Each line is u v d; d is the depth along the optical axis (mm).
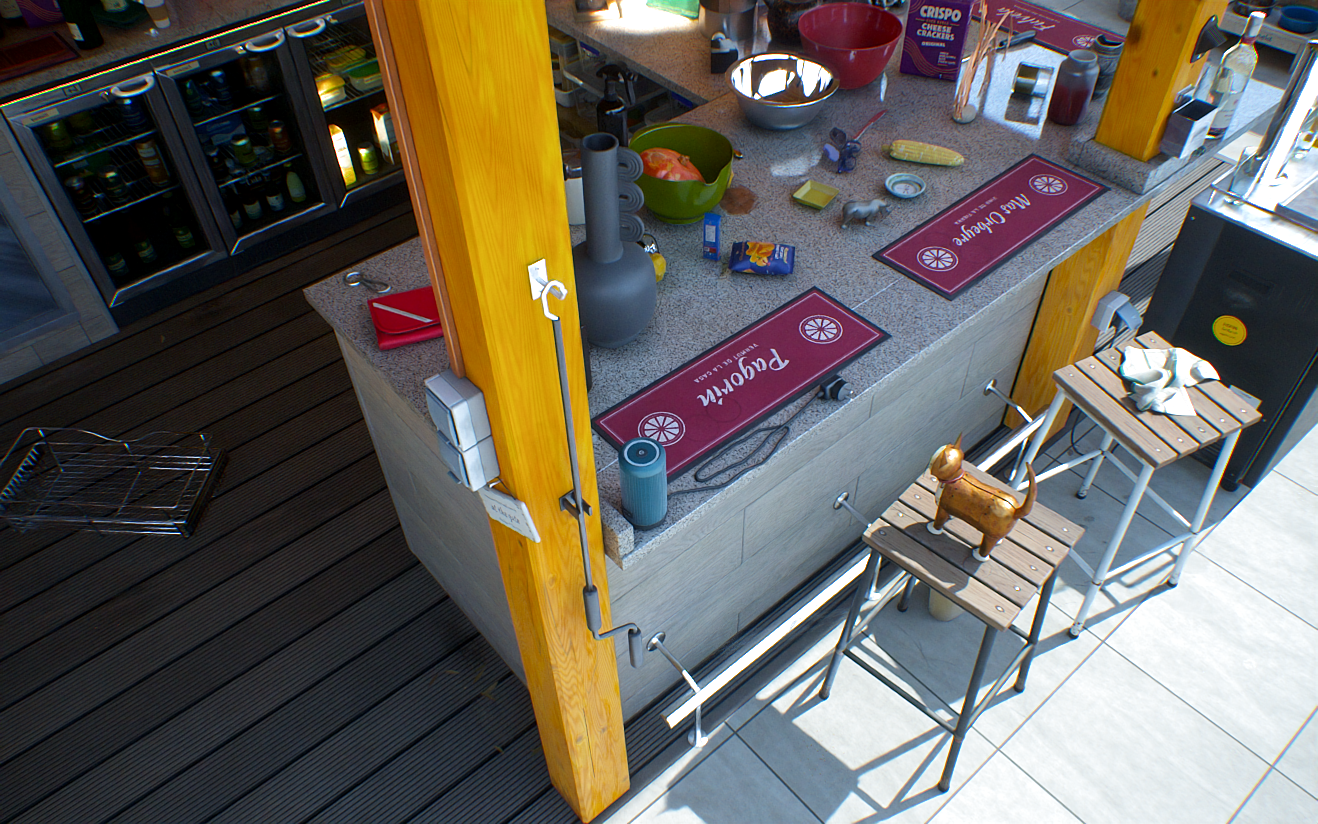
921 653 2557
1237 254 2494
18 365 3357
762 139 2548
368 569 2784
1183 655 2535
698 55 2882
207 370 3381
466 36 958
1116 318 2654
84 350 3468
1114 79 2282
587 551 1554
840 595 2688
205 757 2418
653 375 1943
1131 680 2490
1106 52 2545
